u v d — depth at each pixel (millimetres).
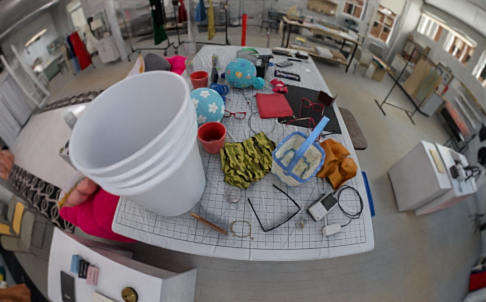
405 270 1016
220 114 648
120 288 470
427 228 1250
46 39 2658
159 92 402
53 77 4194
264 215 536
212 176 607
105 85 2697
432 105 2468
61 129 1982
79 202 652
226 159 606
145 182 280
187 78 971
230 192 576
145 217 505
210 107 600
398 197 1467
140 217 503
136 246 1204
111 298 428
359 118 2290
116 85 331
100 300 390
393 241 1242
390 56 4730
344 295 1006
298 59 1225
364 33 4346
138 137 493
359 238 483
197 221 515
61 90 2981
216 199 560
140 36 4926
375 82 3274
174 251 1229
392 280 991
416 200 1157
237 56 1092
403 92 3388
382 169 1767
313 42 4383
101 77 2970
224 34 4212
